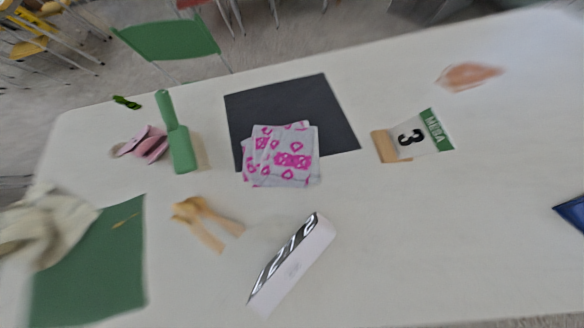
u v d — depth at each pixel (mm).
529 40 343
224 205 303
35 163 1247
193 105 409
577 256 212
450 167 273
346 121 331
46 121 1416
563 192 239
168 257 283
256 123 361
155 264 281
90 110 457
